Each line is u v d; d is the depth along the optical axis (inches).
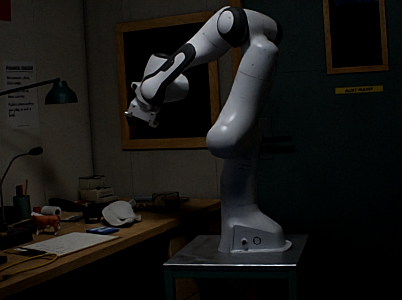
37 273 64.09
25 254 72.51
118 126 118.14
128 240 80.12
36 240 81.07
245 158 71.92
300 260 67.43
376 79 95.91
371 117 96.84
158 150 114.68
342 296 101.58
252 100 68.46
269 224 70.36
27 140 104.88
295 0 100.50
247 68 68.10
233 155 68.37
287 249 69.57
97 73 119.22
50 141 110.44
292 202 104.06
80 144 118.47
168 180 114.33
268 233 69.63
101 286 97.00
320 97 100.24
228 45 74.40
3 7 99.56
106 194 112.46
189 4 109.11
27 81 104.73
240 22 67.56
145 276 93.04
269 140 102.37
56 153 111.90
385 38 94.41
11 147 101.24
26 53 104.86
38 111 107.61
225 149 67.21
